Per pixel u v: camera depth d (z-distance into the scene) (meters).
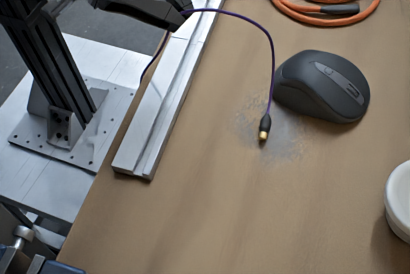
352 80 0.473
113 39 1.839
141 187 0.457
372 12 0.563
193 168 0.464
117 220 0.440
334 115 0.463
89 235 0.434
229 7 0.587
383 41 0.536
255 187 0.447
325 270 0.399
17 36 0.792
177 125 0.494
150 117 0.487
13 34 0.800
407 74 0.507
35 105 1.004
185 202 0.444
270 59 0.535
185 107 0.506
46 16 0.377
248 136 0.480
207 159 0.468
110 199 0.452
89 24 1.897
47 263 0.261
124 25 1.877
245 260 0.409
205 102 0.508
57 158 0.979
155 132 0.484
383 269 0.395
